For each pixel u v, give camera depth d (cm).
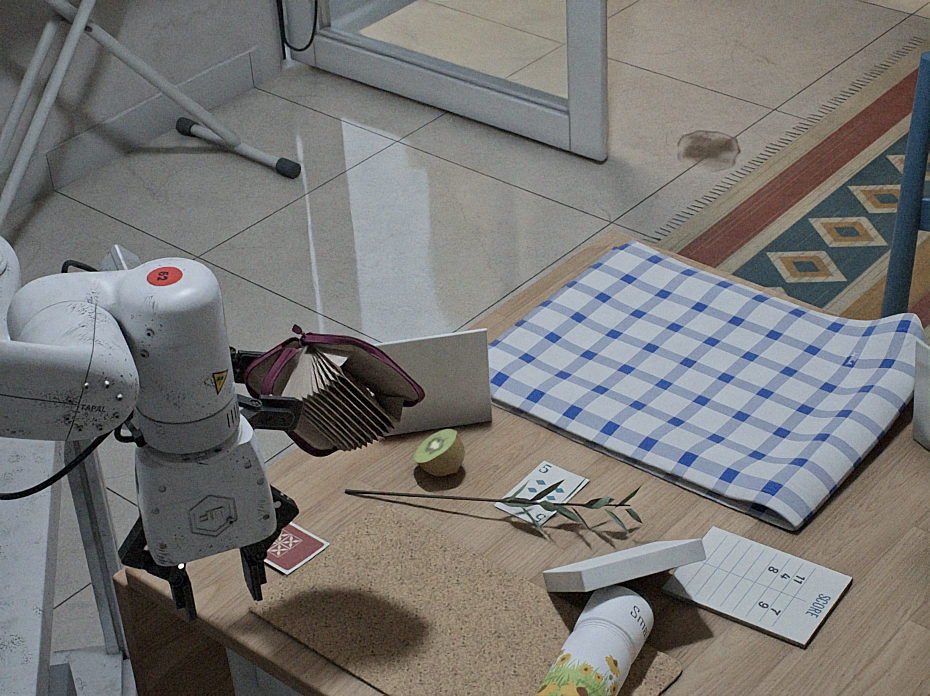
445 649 168.9
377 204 386.3
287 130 415.7
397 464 192.4
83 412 124.4
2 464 201.4
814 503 181.5
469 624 171.5
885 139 396.5
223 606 175.8
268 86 434.5
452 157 401.3
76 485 239.8
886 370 195.4
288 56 446.2
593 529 182.2
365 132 413.0
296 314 353.3
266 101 428.2
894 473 186.9
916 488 184.8
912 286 349.1
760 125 405.6
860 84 418.5
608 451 192.0
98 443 134.2
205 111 394.3
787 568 175.1
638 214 377.2
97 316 128.2
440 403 195.1
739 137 401.7
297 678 167.7
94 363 123.6
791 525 180.5
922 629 168.4
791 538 179.6
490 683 165.0
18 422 123.1
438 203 385.3
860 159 390.0
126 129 408.4
